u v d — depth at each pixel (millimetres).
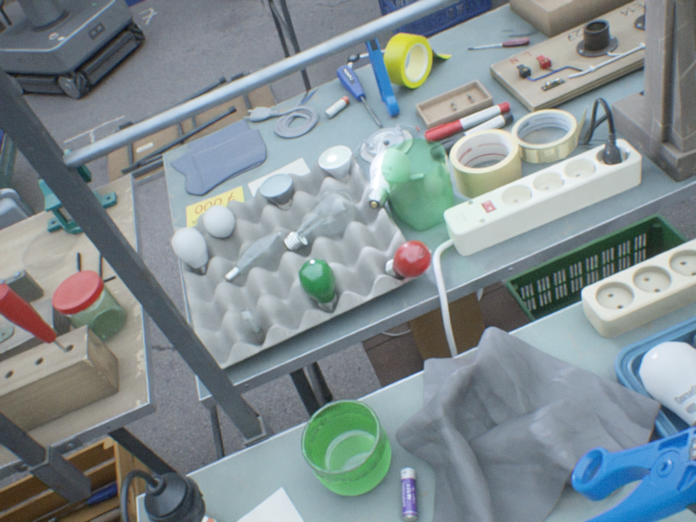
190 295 935
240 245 990
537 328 761
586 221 848
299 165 1112
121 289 1045
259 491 724
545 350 739
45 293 1095
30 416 880
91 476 1669
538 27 1176
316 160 1109
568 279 1637
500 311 1362
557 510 620
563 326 753
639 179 860
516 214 843
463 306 1201
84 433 872
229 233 985
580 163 874
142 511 750
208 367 675
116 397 893
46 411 882
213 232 970
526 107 1041
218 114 2840
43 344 886
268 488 723
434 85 1158
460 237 845
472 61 1174
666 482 421
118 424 880
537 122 991
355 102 1194
